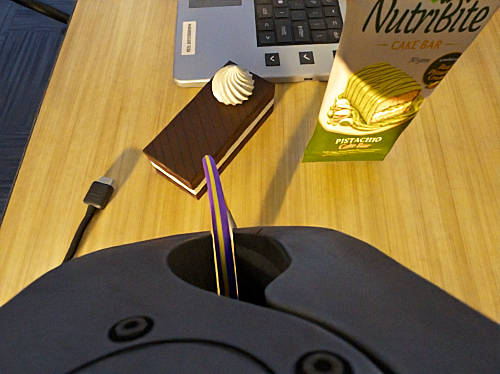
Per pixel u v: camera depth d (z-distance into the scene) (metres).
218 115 0.273
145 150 0.261
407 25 0.152
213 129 0.268
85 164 0.305
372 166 0.297
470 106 0.321
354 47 0.165
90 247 0.273
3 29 1.419
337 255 0.057
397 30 0.154
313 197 0.287
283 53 0.337
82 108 0.330
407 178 0.292
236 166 0.300
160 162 0.257
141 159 0.305
